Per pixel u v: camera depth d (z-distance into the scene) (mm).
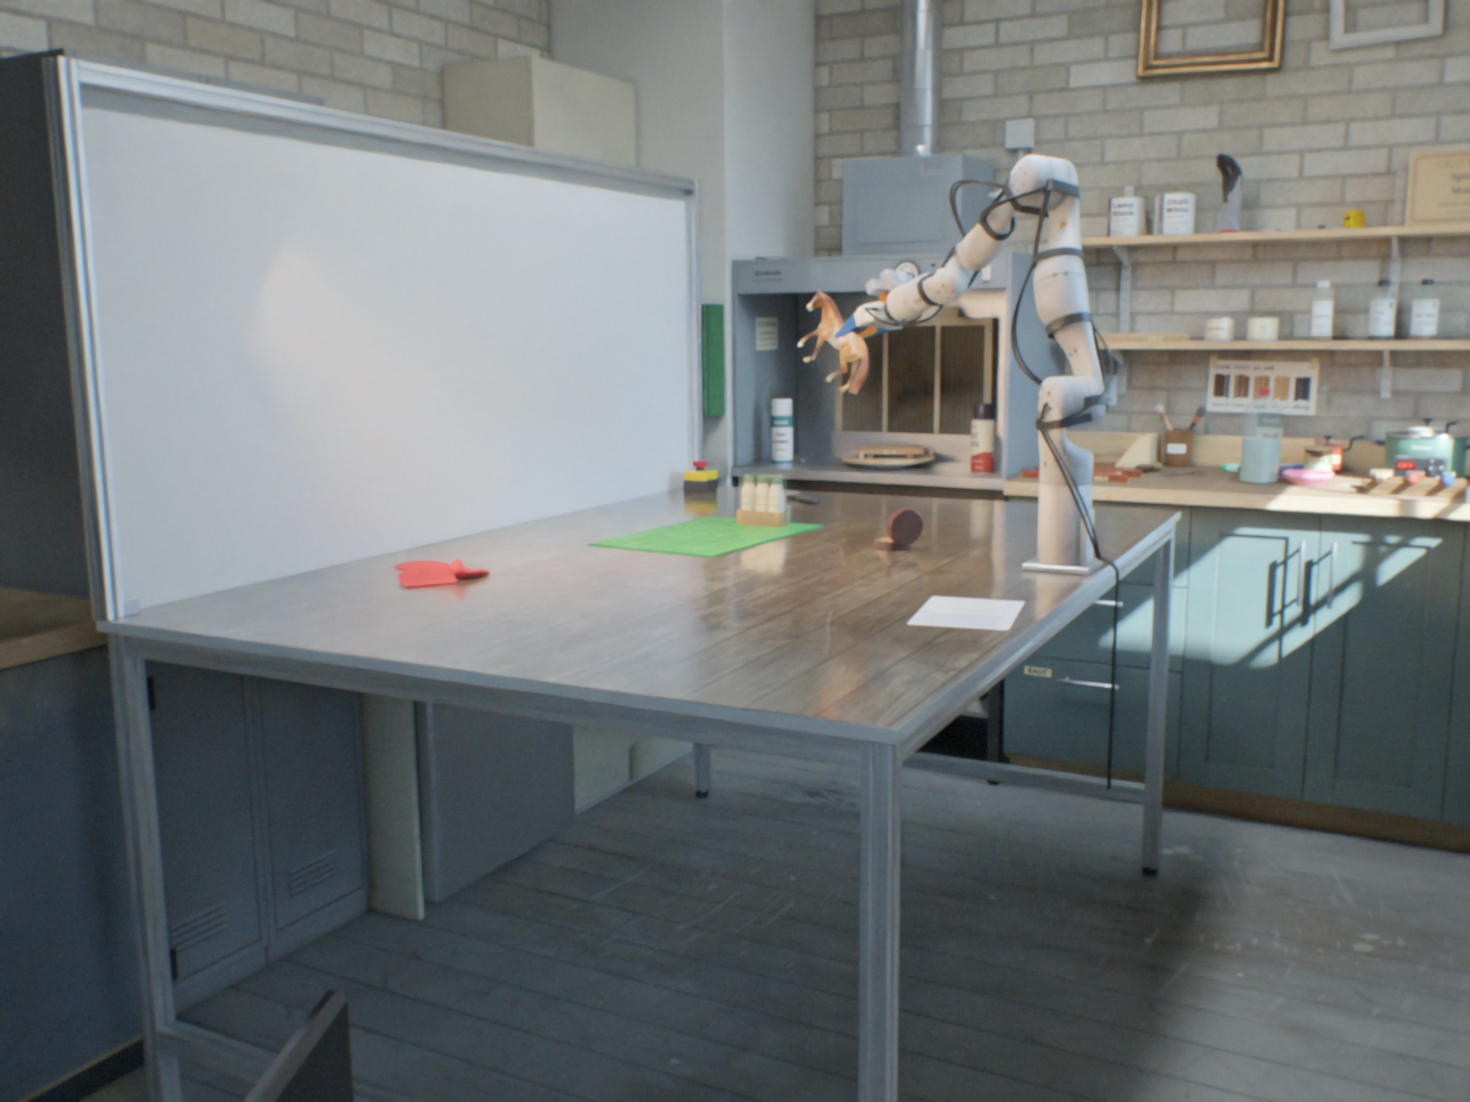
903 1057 2454
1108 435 4142
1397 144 3674
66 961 2199
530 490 3029
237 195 2233
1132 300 4068
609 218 3240
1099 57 4006
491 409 2882
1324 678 3406
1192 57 3865
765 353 4223
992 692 3846
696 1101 2320
